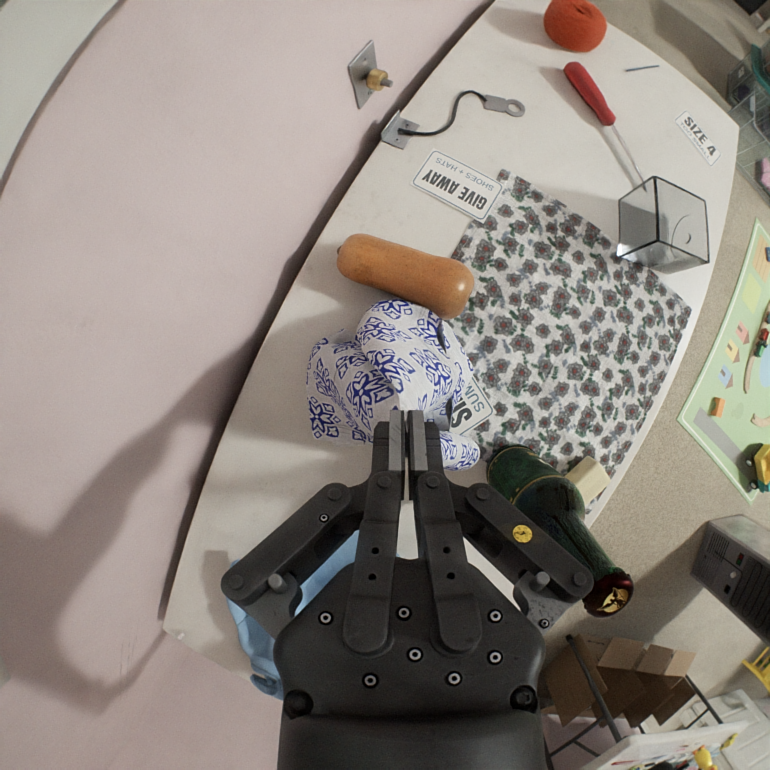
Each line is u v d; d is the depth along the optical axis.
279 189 0.265
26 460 0.128
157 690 0.615
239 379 0.411
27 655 0.130
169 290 0.207
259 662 0.373
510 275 0.347
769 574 0.730
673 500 1.192
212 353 0.314
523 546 0.109
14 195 0.069
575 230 0.338
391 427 0.155
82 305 0.137
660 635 1.279
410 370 0.209
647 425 0.358
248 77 0.147
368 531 0.109
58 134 0.072
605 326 0.348
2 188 0.062
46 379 0.130
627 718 1.016
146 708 0.553
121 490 0.247
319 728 0.053
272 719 0.798
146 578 0.361
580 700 0.979
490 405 0.362
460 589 0.094
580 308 0.347
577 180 0.331
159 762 0.444
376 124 0.346
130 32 0.066
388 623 0.090
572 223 0.337
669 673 1.060
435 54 0.337
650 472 1.183
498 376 0.360
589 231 0.336
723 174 0.309
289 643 0.084
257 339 0.403
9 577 0.118
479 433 0.367
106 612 0.269
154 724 0.552
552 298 0.347
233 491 0.390
